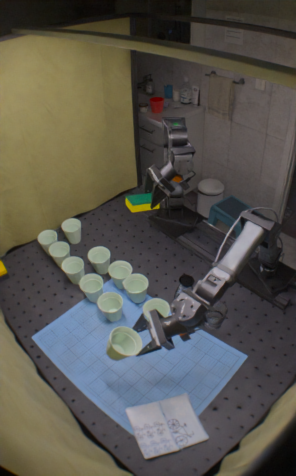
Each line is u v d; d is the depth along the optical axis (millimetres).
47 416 369
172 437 624
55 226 1406
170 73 2593
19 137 1138
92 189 1507
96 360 858
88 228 1430
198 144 2576
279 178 2216
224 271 750
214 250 1336
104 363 852
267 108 2094
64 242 1219
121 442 607
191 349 920
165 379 817
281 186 2228
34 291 1082
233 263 762
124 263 1151
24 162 1192
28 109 1120
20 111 1102
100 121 1410
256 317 1032
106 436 626
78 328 962
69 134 1320
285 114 2015
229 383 804
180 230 1377
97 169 1494
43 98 1159
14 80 1037
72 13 3163
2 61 969
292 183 3069
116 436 624
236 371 843
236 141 2386
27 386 442
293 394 524
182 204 1351
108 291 1123
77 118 1312
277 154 2173
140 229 1442
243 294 1128
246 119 2249
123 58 1380
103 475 270
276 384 787
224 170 2581
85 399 725
